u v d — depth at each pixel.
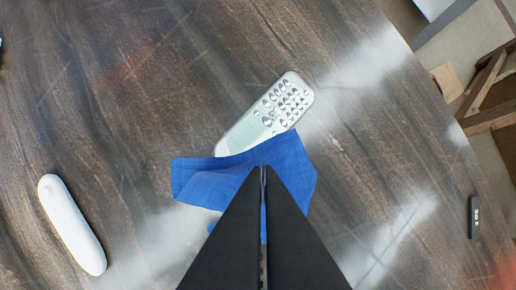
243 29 0.326
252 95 0.314
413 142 0.336
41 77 0.279
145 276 0.267
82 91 0.286
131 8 0.310
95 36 0.298
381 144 0.329
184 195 0.266
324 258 0.102
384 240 0.311
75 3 0.300
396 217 0.317
